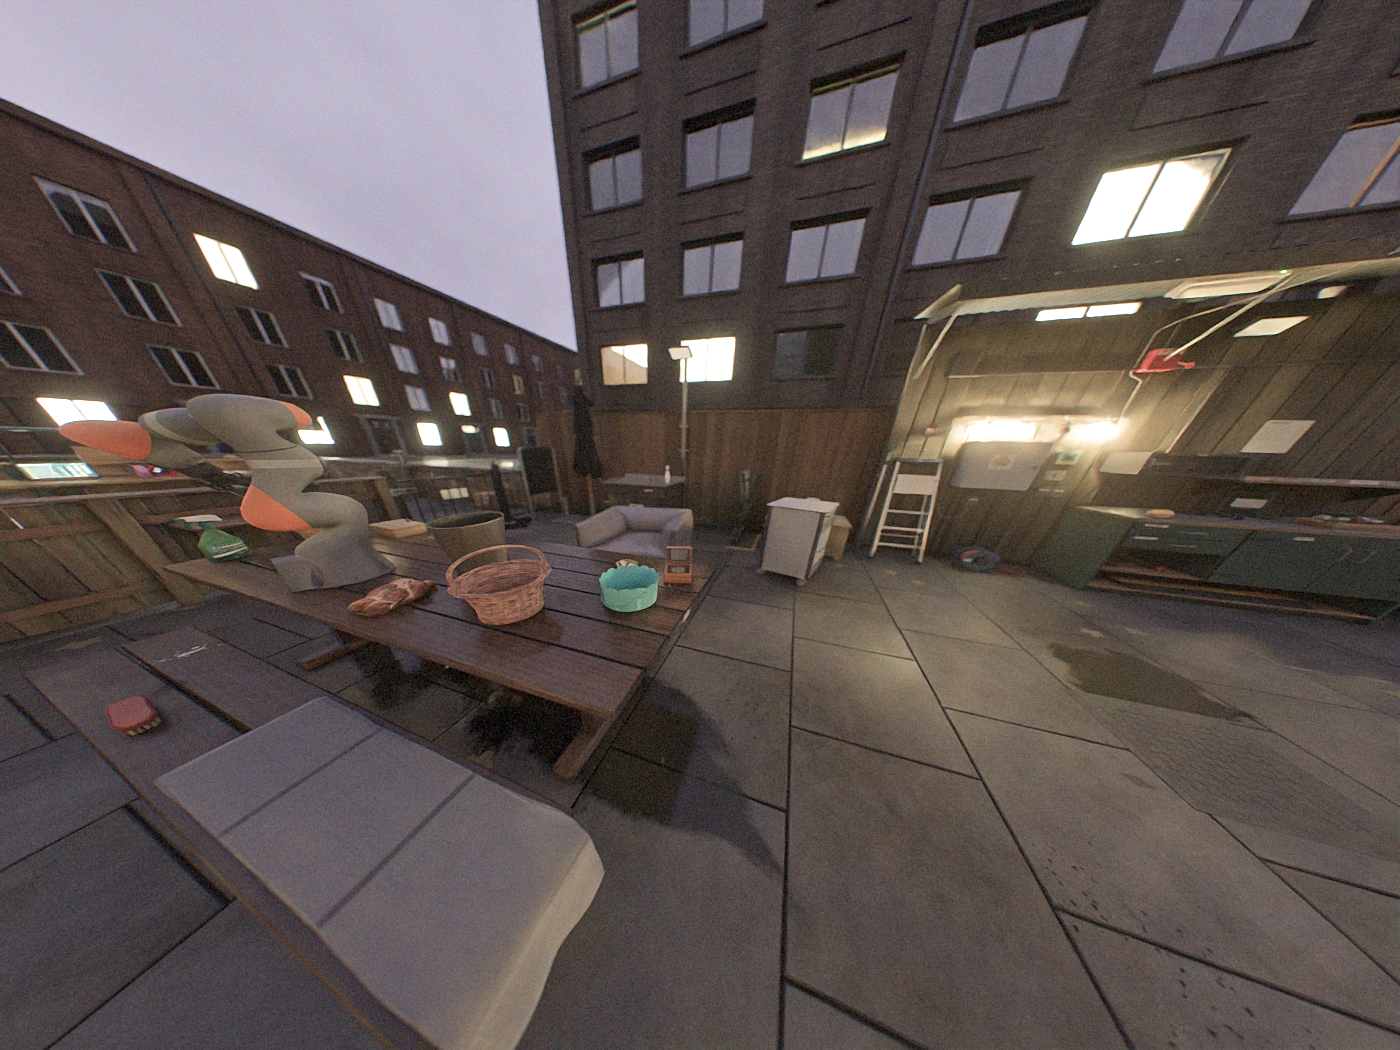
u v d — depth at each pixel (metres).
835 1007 0.567
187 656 0.980
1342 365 1.857
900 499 2.933
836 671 1.421
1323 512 2.035
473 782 0.629
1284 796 0.935
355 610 0.825
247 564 1.169
